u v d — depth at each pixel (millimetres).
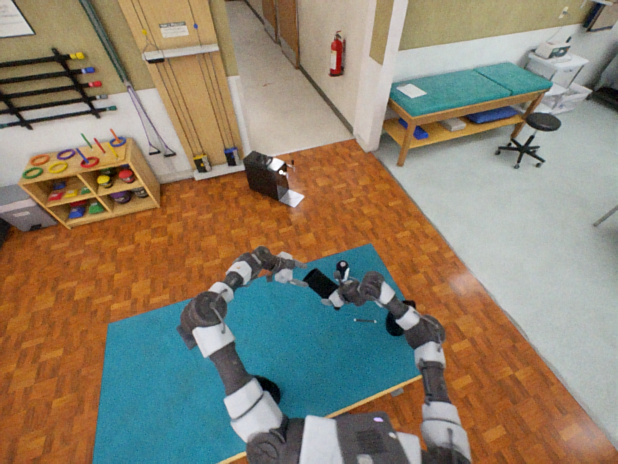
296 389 1200
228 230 2743
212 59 2418
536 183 3140
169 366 1262
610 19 3388
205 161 3031
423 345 846
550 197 2996
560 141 3654
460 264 2471
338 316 1403
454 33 3052
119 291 2333
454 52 3218
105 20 2044
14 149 2450
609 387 1854
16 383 1900
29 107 2217
